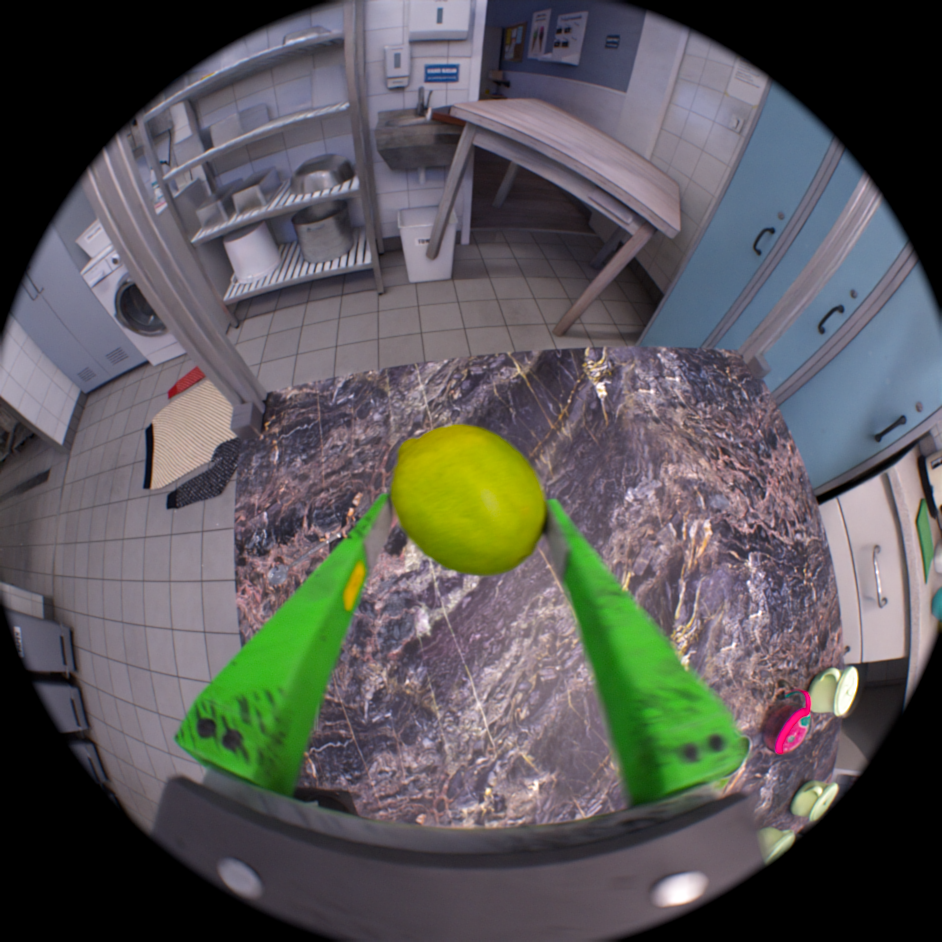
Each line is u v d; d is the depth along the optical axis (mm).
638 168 910
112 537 958
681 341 1048
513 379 482
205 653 858
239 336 1426
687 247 1275
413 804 256
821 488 557
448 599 362
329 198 985
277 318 1476
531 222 1965
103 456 1106
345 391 460
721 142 708
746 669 326
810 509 432
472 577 373
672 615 361
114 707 621
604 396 482
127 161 73
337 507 394
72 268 510
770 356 671
